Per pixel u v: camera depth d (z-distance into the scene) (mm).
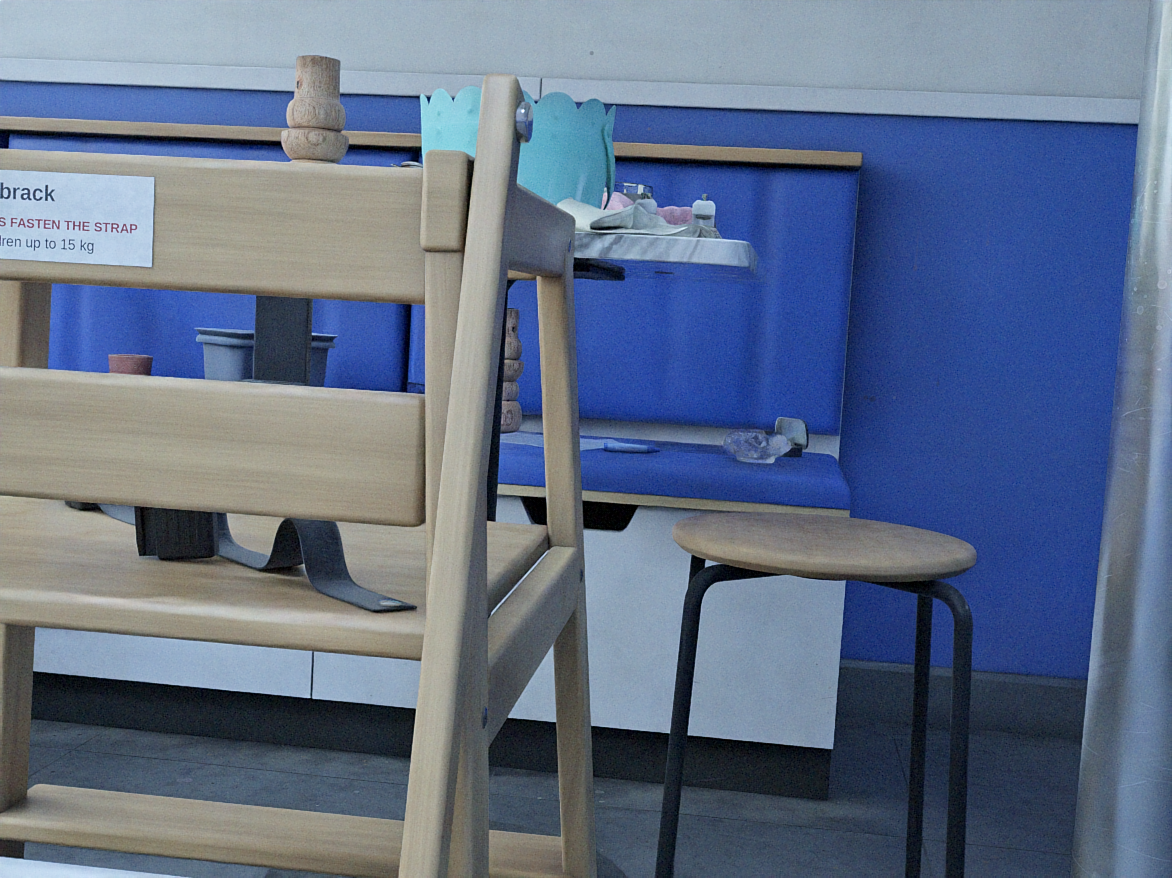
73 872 600
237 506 645
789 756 2022
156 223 638
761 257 2354
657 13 2423
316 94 1592
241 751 2086
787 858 1793
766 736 1974
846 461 2437
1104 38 2326
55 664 2114
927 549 1423
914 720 1634
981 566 2420
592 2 2437
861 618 2455
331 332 2458
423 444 633
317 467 638
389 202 625
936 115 2363
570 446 950
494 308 596
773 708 1970
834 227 2328
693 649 1382
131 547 808
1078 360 2371
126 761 2013
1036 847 1884
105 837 1044
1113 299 2356
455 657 569
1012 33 2346
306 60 1591
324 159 1602
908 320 2405
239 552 805
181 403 644
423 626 657
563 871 1012
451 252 612
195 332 2491
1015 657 2424
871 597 2450
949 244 2386
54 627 679
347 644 660
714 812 1945
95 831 1045
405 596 717
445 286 611
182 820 1069
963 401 2403
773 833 1878
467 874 599
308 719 2118
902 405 2417
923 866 1793
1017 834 1929
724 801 1992
